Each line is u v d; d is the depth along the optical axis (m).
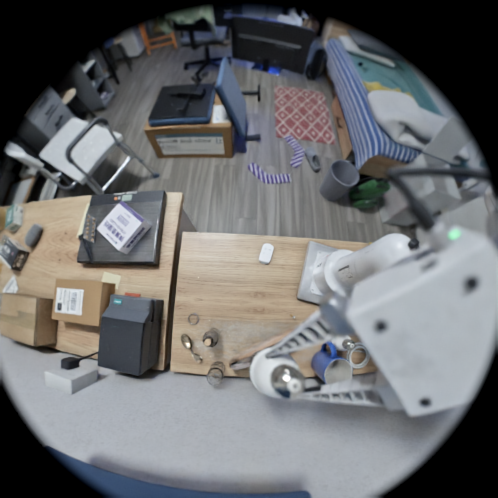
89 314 0.448
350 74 1.238
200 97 1.152
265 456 0.215
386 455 0.183
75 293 0.457
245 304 0.524
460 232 0.064
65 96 1.186
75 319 0.444
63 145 1.011
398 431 0.230
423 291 0.065
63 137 1.027
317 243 0.544
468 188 0.942
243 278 0.537
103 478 0.102
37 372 0.328
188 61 1.863
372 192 1.245
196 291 0.528
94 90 1.402
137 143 1.564
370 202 1.339
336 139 1.613
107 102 1.649
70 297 0.454
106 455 0.174
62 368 0.334
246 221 1.423
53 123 1.069
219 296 0.526
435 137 0.825
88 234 0.486
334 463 0.190
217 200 1.453
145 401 0.336
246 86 1.743
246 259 0.548
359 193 1.326
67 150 0.732
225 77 0.986
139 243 0.514
